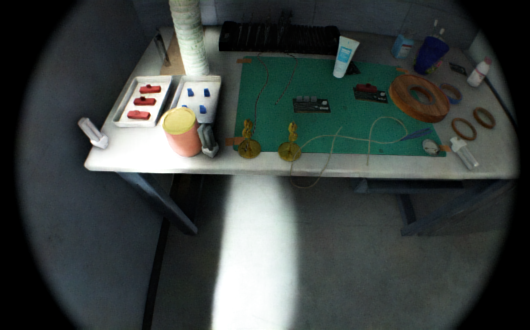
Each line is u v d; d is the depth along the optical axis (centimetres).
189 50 62.7
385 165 55.5
